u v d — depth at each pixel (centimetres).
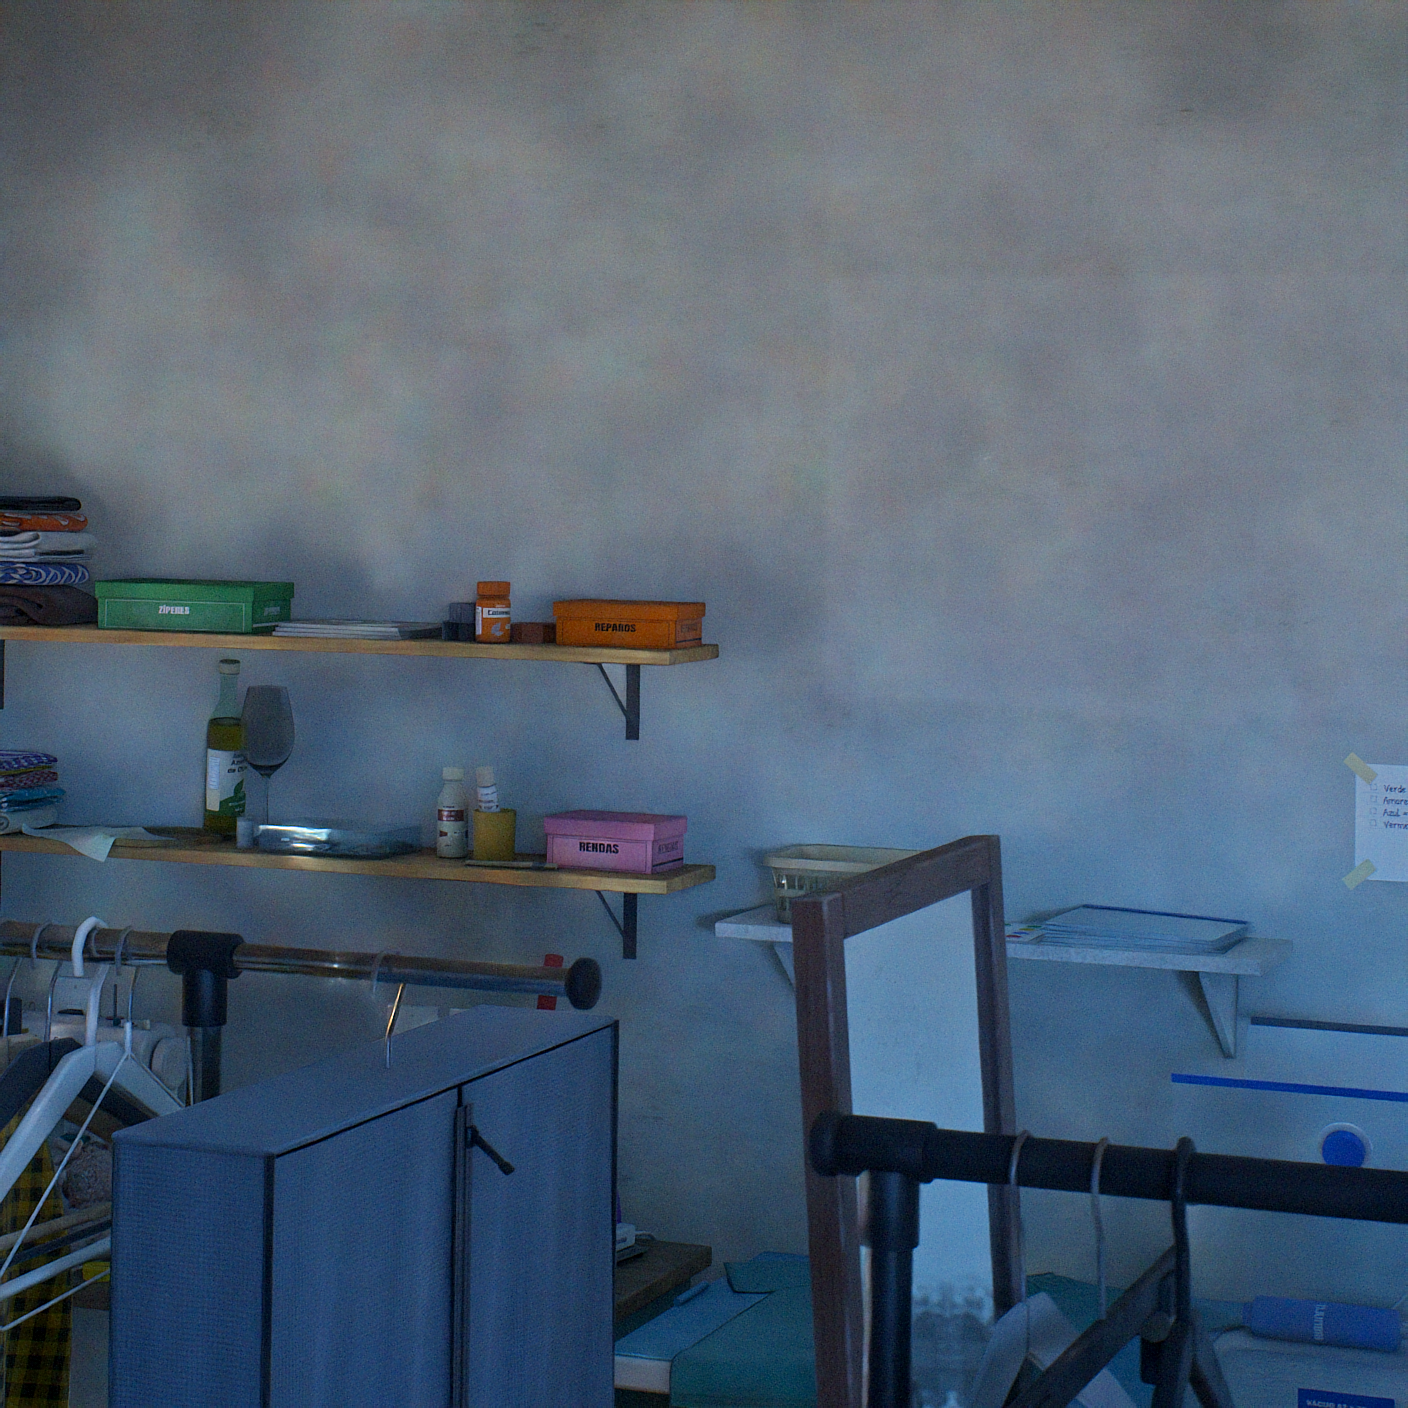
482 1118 225.1
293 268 500.4
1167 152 451.0
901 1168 166.7
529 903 484.2
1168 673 449.7
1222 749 446.8
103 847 488.0
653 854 462.3
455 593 489.4
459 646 468.0
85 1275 443.7
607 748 480.0
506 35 487.9
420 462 491.9
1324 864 441.4
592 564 481.4
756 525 472.1
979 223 460.6
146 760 508.3
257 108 503.1
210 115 506.1
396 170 494.2
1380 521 439.5
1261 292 445.9
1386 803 438.3
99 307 512.8
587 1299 242.8
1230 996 441.7
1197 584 448.4
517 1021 242.8
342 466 496.7
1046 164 457.2
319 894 496.9
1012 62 459.3
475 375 488.8
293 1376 200.5
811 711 468.5
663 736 476.8
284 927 499.0
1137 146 452.5
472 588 488.4
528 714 484.7
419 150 492.9
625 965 478.4
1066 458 455.5
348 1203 207.7
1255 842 444.9
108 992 510.1
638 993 477.6
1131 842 451.2
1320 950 441.4
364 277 495.9
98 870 511.2
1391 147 439.8
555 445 483.9
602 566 480.8
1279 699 444.0
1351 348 441.3
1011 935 441.8
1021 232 458.4
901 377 464.5
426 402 491.7
